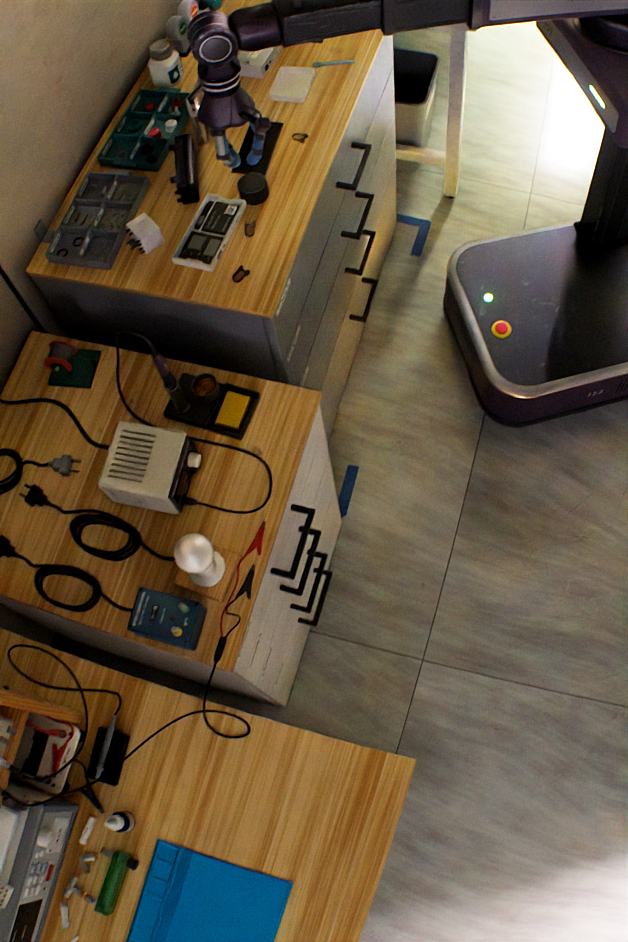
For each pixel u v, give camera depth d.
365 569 2.072
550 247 2.094
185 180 1.421
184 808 1.182
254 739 1.217
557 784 1.826
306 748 1.206
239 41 1.059
